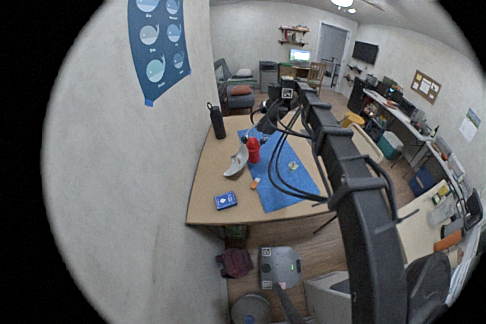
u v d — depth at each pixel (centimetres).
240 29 224.1
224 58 274.7
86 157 10.1
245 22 211.8
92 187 11.3
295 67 268.2
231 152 78.5
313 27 229.8
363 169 14.3
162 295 20.5
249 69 287.9
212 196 59.2
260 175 67.9
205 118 92.0
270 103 40.8
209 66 91.8
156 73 32.3
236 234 86.3
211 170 69.1
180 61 47.1
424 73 103.1
